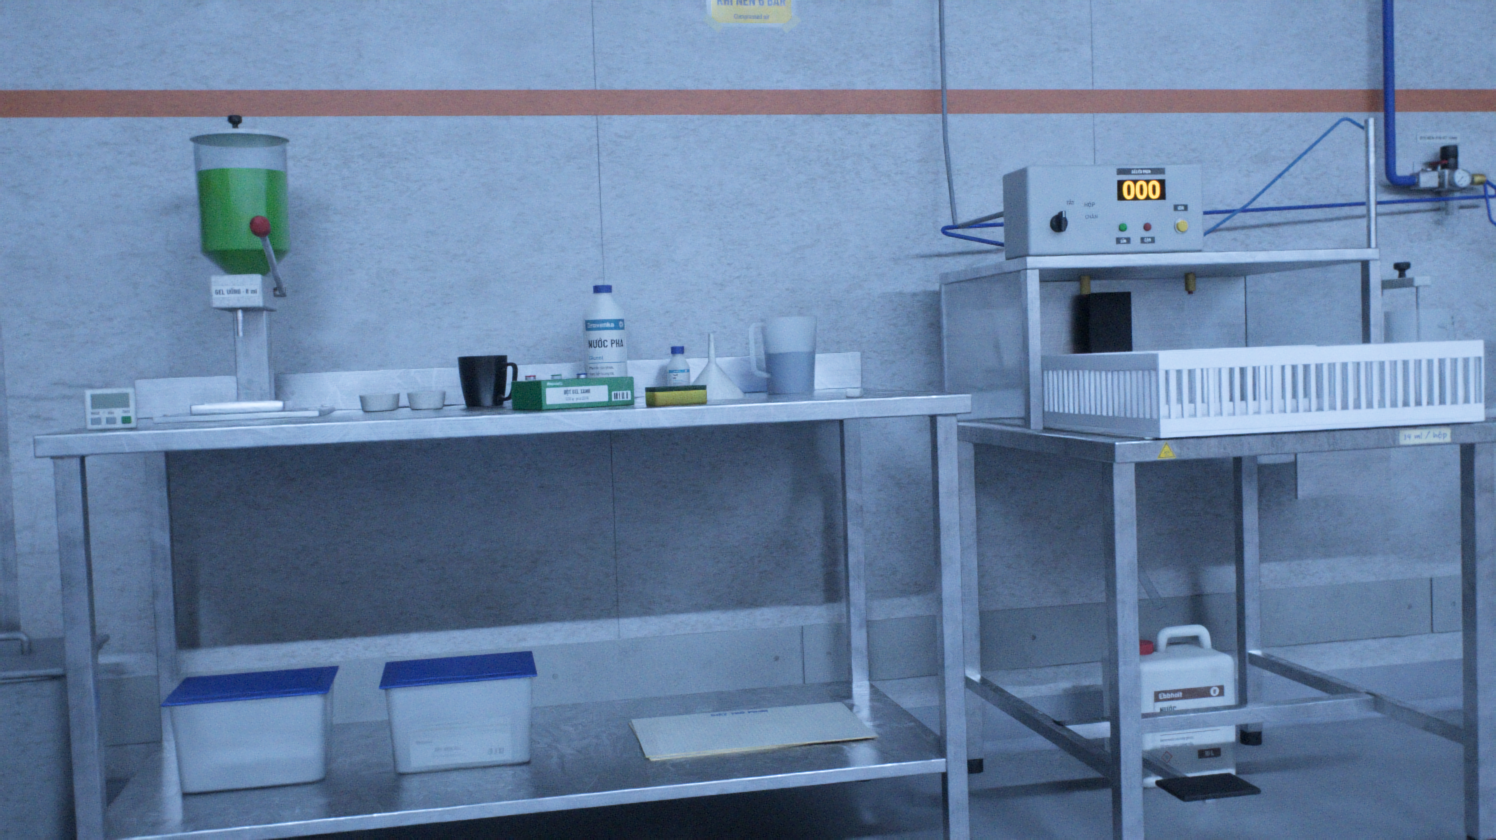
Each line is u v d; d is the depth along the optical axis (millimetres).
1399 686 3490
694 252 3102
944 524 2453
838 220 3163
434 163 2985
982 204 3228
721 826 2831
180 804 2383
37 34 2823
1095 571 3320
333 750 2688
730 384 2681
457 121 2991
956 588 2463
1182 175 2697
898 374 3206
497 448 3036
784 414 2368
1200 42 3318
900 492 3218
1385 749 3183
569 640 3083
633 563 3104
